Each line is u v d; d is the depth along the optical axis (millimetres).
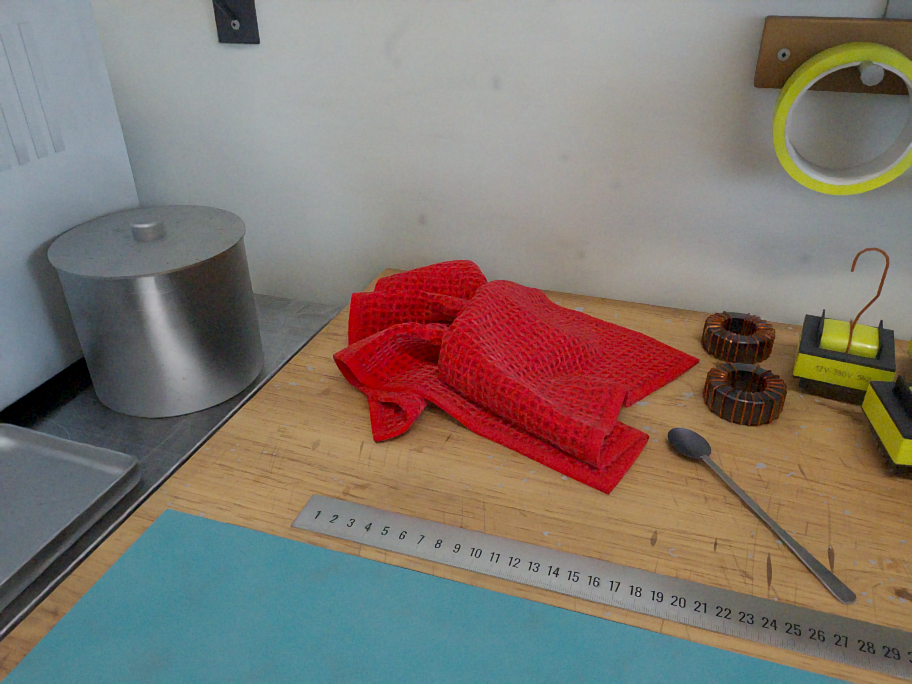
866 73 414
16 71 509
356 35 584
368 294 534
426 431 459
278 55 616
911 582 351
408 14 563
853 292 552
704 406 479
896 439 401
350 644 323
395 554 371
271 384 507
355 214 666
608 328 564
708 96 520
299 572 359
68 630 331
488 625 331
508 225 621
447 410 461
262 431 461
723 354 524
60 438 510
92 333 528
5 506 472
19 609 405
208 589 350
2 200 515
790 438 448
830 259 546
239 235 555
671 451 439
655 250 588
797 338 553
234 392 580
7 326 535
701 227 567
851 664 312
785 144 471
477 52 559
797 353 481
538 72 551
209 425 550
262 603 343
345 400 490
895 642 321
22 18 508
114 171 608
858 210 523
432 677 308
